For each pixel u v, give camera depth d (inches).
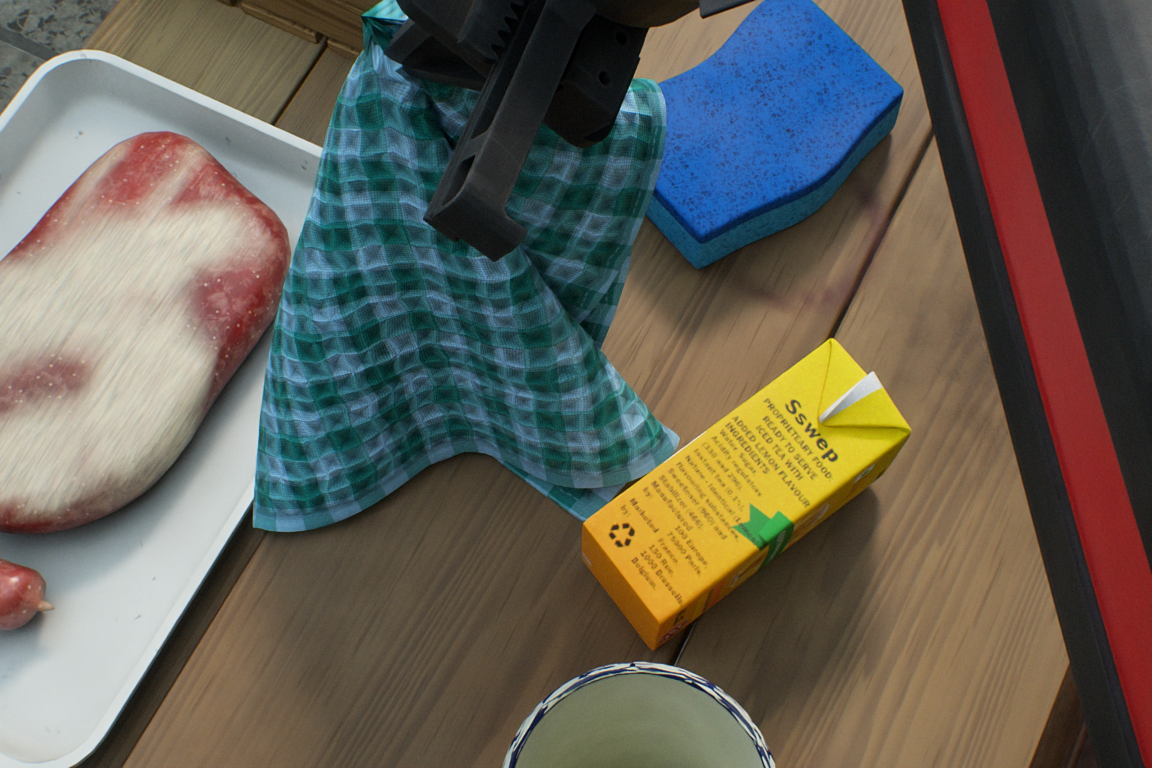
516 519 23.19
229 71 40.19
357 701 22.17
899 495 23.27
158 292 35.84
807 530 22.50
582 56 14.95
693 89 24.77
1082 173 5.82
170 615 33.40
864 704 22.07
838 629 22.49
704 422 23.76
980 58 7.06
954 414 23.76
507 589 22.77
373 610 22.68
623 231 20.49
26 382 35.10
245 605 22.74
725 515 20.87
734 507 20.90
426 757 21.85
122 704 32.68
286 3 39.47
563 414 21.60
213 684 22.30
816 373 21.46
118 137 39.34
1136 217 5.55
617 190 20.02
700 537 20.78
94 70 39.15
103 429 34.56
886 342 24.24
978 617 22.54
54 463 34.30
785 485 20.99
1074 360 6.16
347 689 22.24
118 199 36.96
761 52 25.02
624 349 24.25
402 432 22.50
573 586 22.78
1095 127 5.80
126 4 41.01
